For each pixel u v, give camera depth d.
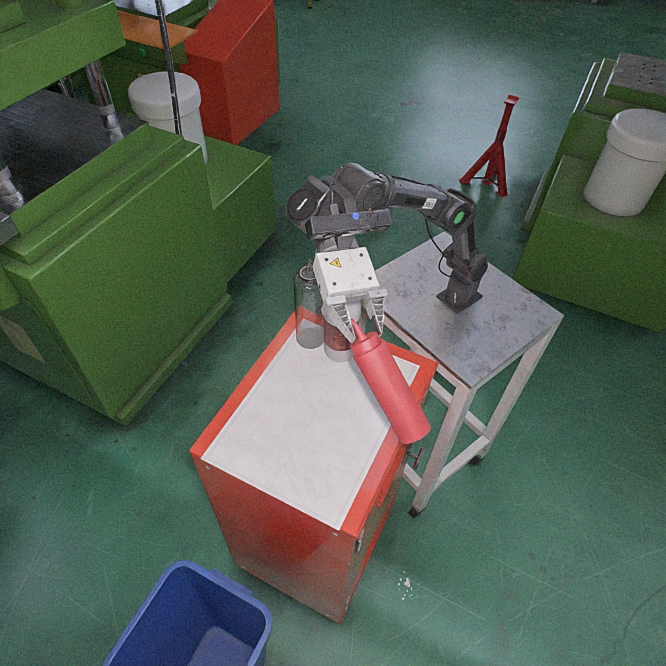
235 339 2.361
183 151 1.854
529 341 1.290
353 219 0.743
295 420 1.119
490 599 1.694
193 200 1.966
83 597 1.667
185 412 2.112
